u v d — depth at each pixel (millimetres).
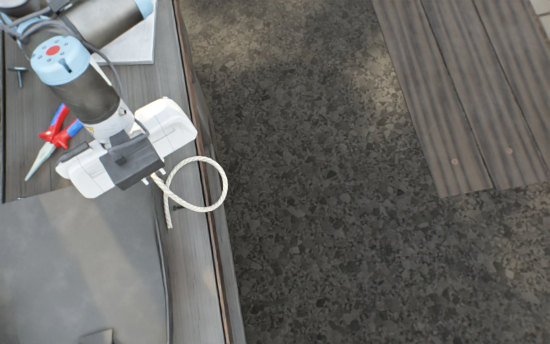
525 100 1725
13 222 762
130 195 773
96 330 728
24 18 554
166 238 794
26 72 924
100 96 526
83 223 762
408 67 1793
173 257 782
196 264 776
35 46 530
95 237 758
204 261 777
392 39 1842
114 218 765
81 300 737
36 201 769
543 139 1667
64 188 774
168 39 943
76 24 548
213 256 799
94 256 751
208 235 795
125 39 925
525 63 1781
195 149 855
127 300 738
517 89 1743
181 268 774
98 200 771
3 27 524
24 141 869
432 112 1721
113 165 536
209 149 1482
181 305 753
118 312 734
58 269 747
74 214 765
